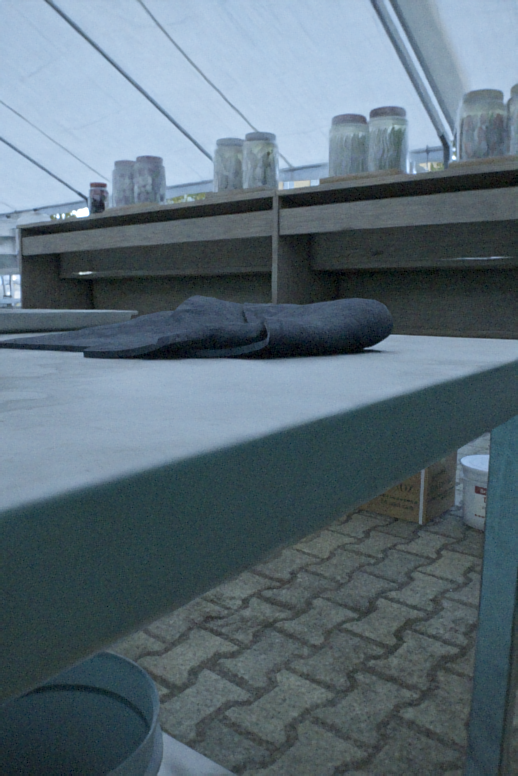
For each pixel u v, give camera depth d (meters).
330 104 4.098
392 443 0.226
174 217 2.727
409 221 1.889
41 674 0.108
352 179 2.021
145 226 2.584
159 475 0.129
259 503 0.159
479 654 0.572
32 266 3.202
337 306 0.418
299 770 1.069
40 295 3.256
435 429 0.263
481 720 0.577
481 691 0.574
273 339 0.350
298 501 0.175
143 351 0.342
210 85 4.172
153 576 0.129
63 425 0.158
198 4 3.463
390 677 1.351
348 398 0.207
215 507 0.144
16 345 0.414
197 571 0.141
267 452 0.160
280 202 2.178
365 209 1.974
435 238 2.071
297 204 2.268
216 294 2.979
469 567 1.932
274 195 2.171
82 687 0.734
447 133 4.135
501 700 0.563
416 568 1.929
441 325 2.324
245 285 2.867
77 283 3.443
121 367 0.302
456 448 0.291
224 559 0.149
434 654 1.438
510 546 0.545
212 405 0.191
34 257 3.206
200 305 0.496
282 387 0.234
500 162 1.741
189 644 1.480
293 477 0.172
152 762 0.602
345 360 0.348
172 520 0.133
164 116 4.779
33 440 0.140
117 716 0.714
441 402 0.266
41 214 4.637
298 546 2.096
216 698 1.273
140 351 0.343
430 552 2.046
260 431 0.161
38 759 0.726
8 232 4.833
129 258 2.988
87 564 0.115
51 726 0.729
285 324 0.365
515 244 1.917
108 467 0.121
